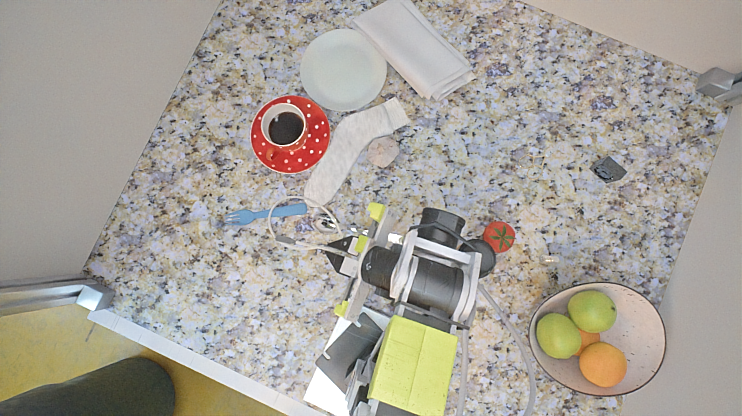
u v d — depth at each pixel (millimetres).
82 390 1093
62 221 648
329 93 766
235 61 782
